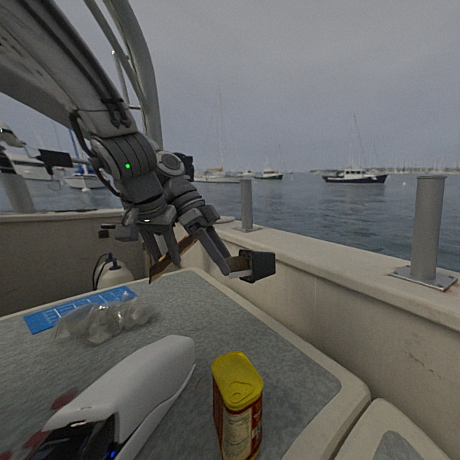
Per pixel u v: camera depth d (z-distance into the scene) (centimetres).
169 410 42.8
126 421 35.7
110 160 35.2
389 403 43.6
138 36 104.0
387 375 56.5
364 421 40.5
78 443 33.4
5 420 49.4
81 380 51.7
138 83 96.6
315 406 42.1
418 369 51.1
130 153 36.2
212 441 38.1
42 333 68.1
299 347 56.5
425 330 49.0
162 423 41.3
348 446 37.6
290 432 38.5
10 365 60.3
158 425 41.1
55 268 168.7
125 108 35.5
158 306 75.1
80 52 32.9
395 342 54.0
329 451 37.7
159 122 112.0
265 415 40.7
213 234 54.6
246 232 104.5
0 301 162.5
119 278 137.6
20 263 162.2
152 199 42.3
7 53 41.2
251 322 66.1
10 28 30.7
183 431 39.8
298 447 37.1
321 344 71.6
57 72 31.8
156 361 39.5
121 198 42.0
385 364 56.5
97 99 33.6
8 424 48.6
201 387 46.1
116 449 35.9
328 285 66.9
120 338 61.1
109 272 137.8
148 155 38.0
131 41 103.6
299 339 59.3
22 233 160.5
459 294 48.0
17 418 48.9
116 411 34.2
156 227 45.8
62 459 33.3
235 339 59.2
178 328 63.9
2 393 54.3
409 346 51.8
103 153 35.0
